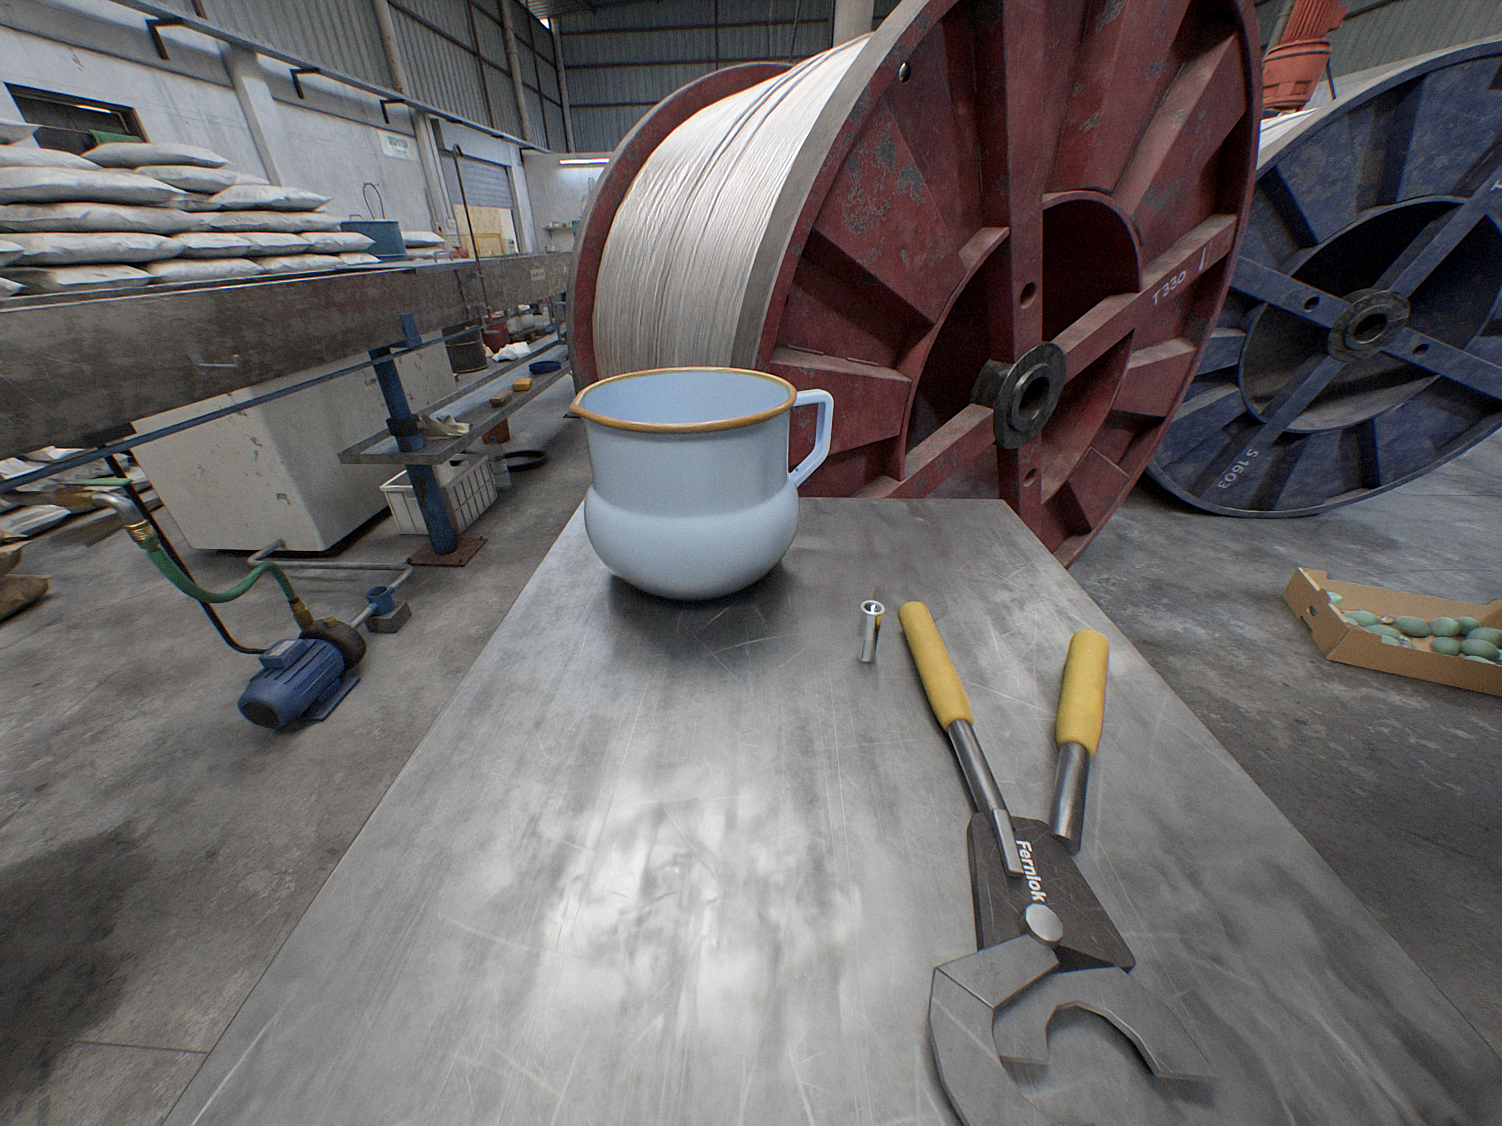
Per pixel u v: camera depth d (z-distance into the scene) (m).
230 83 4.945
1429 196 1.805
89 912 1.066
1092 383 1.480
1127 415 1.615
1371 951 0.252
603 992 0.245
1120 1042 0.226
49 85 3.698
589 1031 0.233
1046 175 1.053
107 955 1.001
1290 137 1.712
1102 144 1.011
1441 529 2.260
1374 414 2.124
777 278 0.795
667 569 0.443
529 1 11.751
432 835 0.311
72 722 1.494
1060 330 1.507
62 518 2.541
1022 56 0.840
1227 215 1.361
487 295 2.296
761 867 0.291
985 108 0.895
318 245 3.965
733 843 0.303
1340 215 1.803
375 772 1.334
